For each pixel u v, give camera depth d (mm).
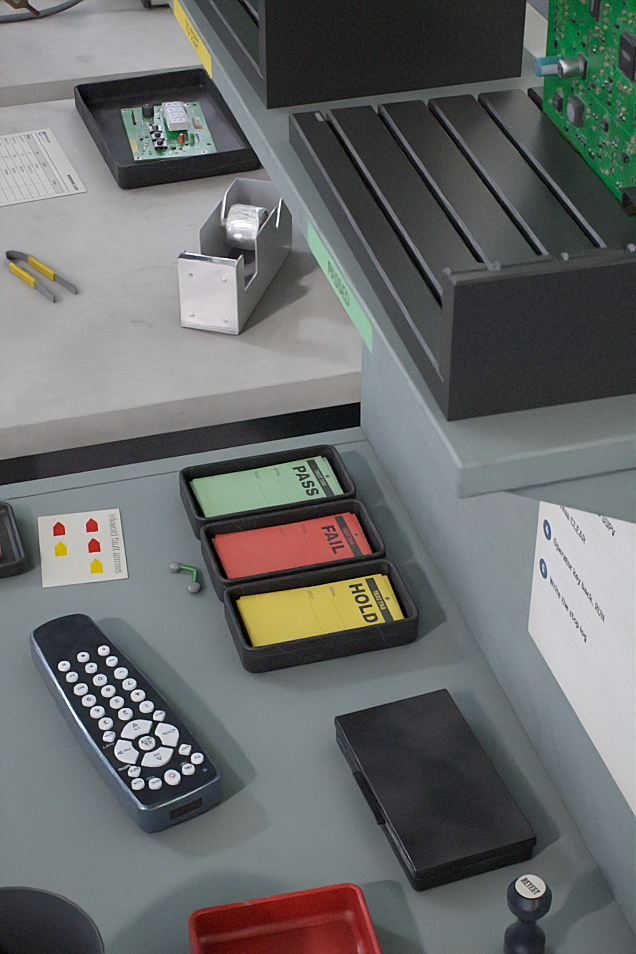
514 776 965
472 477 573
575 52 716
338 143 738
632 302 580
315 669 1037
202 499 1150
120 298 1436
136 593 1095
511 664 996
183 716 1005
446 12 797
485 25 807
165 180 1602
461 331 569
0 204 1573
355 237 678
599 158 708
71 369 1347
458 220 682
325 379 1339
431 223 678
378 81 807
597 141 709
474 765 947
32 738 991
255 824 937
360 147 734
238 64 838
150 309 1421
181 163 1598
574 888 900
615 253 574
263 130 780
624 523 797
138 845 925
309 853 920
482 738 990
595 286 572
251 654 1022
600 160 709
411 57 805
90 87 1737
